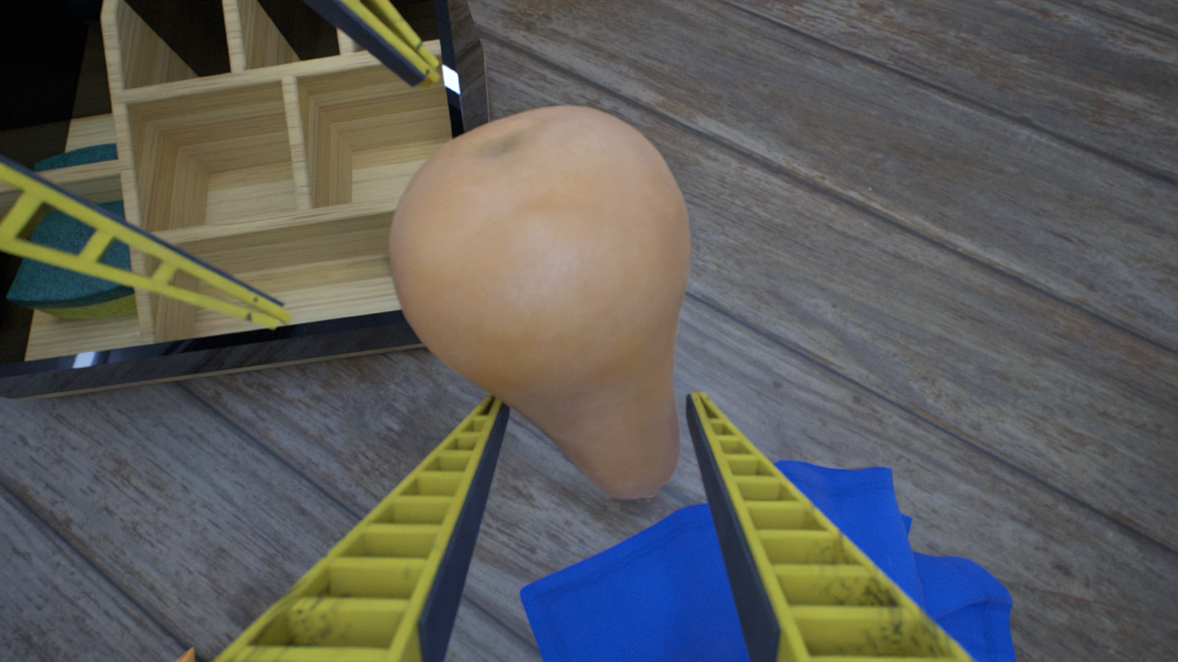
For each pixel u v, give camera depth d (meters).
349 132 0.330
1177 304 0.293
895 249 0.314
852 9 0.364
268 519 0.299
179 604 0.290
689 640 0.257
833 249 0.317
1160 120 0.324
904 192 0.324
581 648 0.267
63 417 0.326
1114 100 0.330
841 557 0.106
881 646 0.090
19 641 0.291
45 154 0.351
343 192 0.326
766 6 0.370
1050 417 0.282
